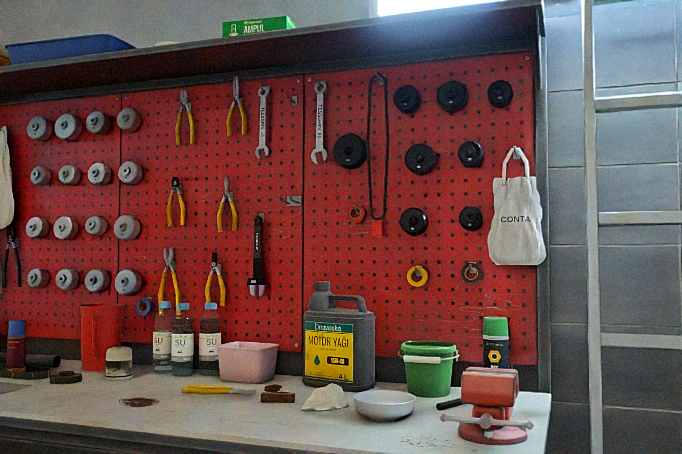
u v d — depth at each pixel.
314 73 1.925
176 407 1.482
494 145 1.733
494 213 1.724
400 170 1.840
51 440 1.419
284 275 1.926
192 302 2.030
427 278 1.755
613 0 1.551
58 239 2.250
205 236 2.048
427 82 1.805
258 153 1.936
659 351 1.590
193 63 1.932
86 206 2.191
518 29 1.638
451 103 1.729
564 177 1.687
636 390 1.604
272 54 1.844
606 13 1.671
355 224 1.857
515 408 1.481
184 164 2.065
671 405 1.576
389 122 1.837
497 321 1.583
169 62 1.922
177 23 2.139
